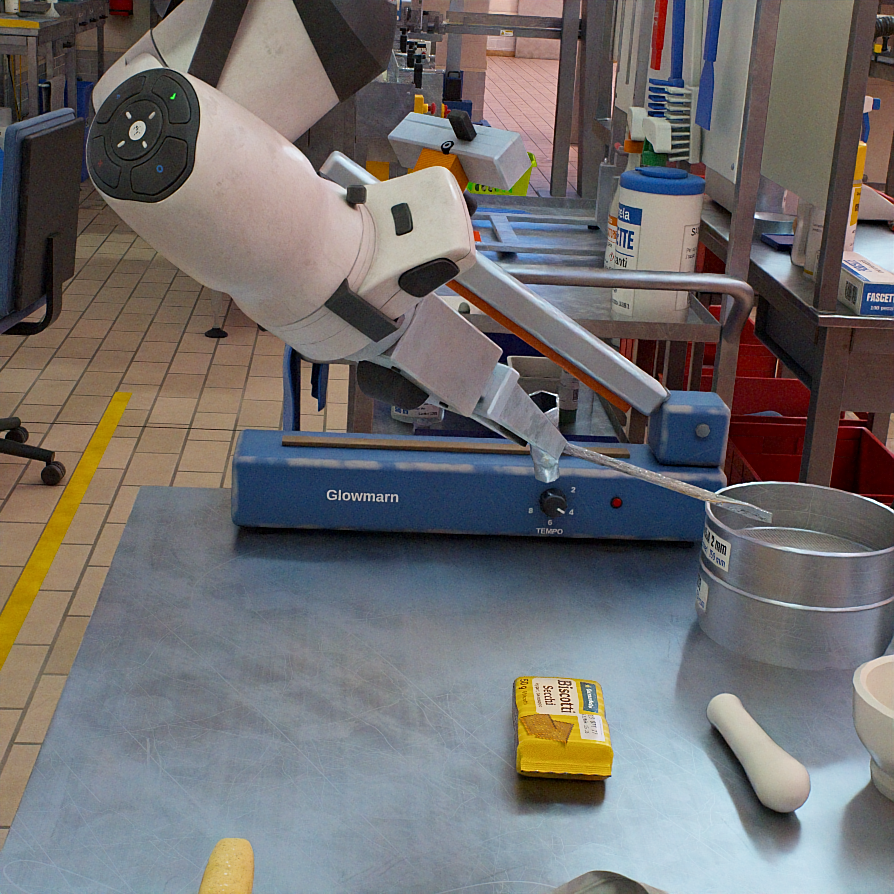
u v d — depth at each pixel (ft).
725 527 3.690
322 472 4.218
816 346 7.318
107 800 2.946
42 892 2.657
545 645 3.712
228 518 4.384
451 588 4.005
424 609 3.870
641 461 4.362
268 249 2.562
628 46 9.052
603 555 4.285
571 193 28.671
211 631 3.677
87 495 12.333
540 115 41.830
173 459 13.281
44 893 2.655
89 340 16.849
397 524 4.279
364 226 2.727
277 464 4.206
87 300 18.600
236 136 2.469
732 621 3.715
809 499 4.031
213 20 2.601
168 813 2.916
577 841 2.907
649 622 3.875
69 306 18.261
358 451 4.298
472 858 2.833
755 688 3.560
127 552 4.106
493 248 8.072
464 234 2.724
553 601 3.964
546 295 7.264
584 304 7.129
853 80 6.364
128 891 2.674
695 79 7.010
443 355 2.990
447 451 4.340
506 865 2.818
